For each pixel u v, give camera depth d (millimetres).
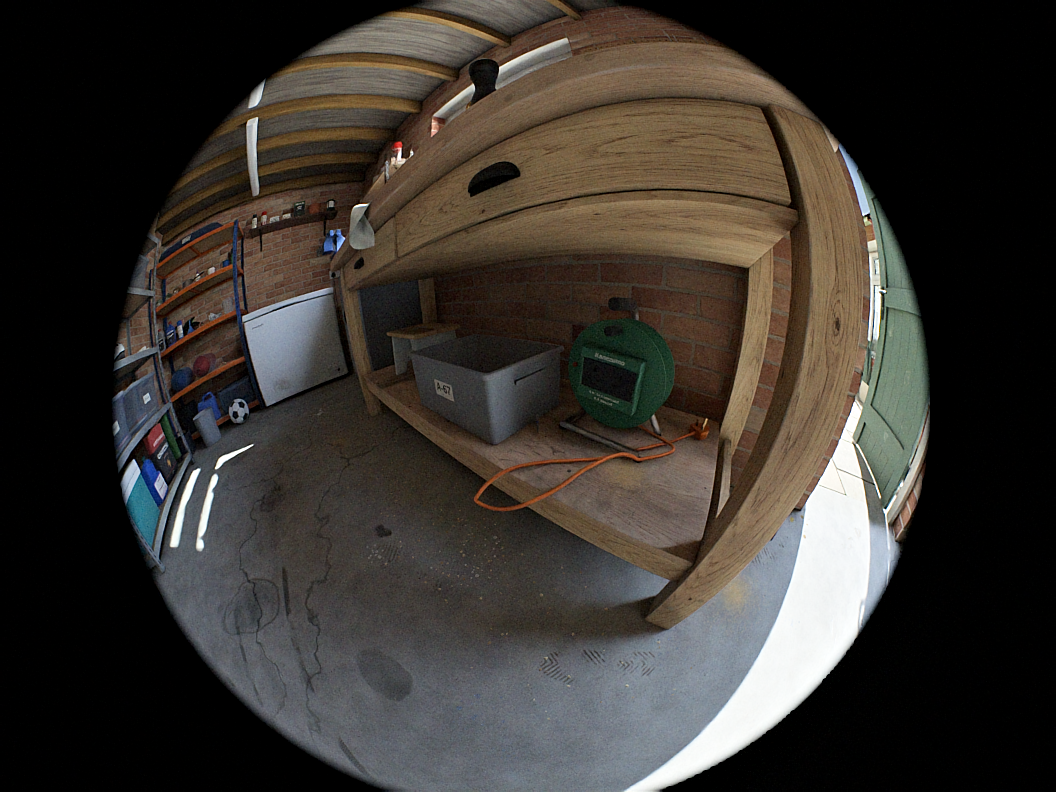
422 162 265
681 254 452
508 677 283
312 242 1671
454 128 201
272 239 1289
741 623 257
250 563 356
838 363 87
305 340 1588
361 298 1190
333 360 1842
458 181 306
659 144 129
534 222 309
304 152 785
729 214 147
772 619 213
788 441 144
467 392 582
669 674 225
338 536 569
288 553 457
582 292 829
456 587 479
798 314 123
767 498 168
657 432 574
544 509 483
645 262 643
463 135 203
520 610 428
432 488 792
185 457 555
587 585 473
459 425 672
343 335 2319
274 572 376
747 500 187
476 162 268
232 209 692
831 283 71
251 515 530
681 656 254
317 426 1186
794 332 135
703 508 359
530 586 484
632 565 501
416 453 972
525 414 648
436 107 784
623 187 182
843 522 275
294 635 238
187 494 416
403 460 929
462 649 338
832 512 348
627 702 195
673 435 578
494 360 903
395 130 1075
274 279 1490
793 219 84
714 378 621
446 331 967
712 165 109
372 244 503
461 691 246
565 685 259
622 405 500
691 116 86
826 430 108
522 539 611
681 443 544
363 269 715
